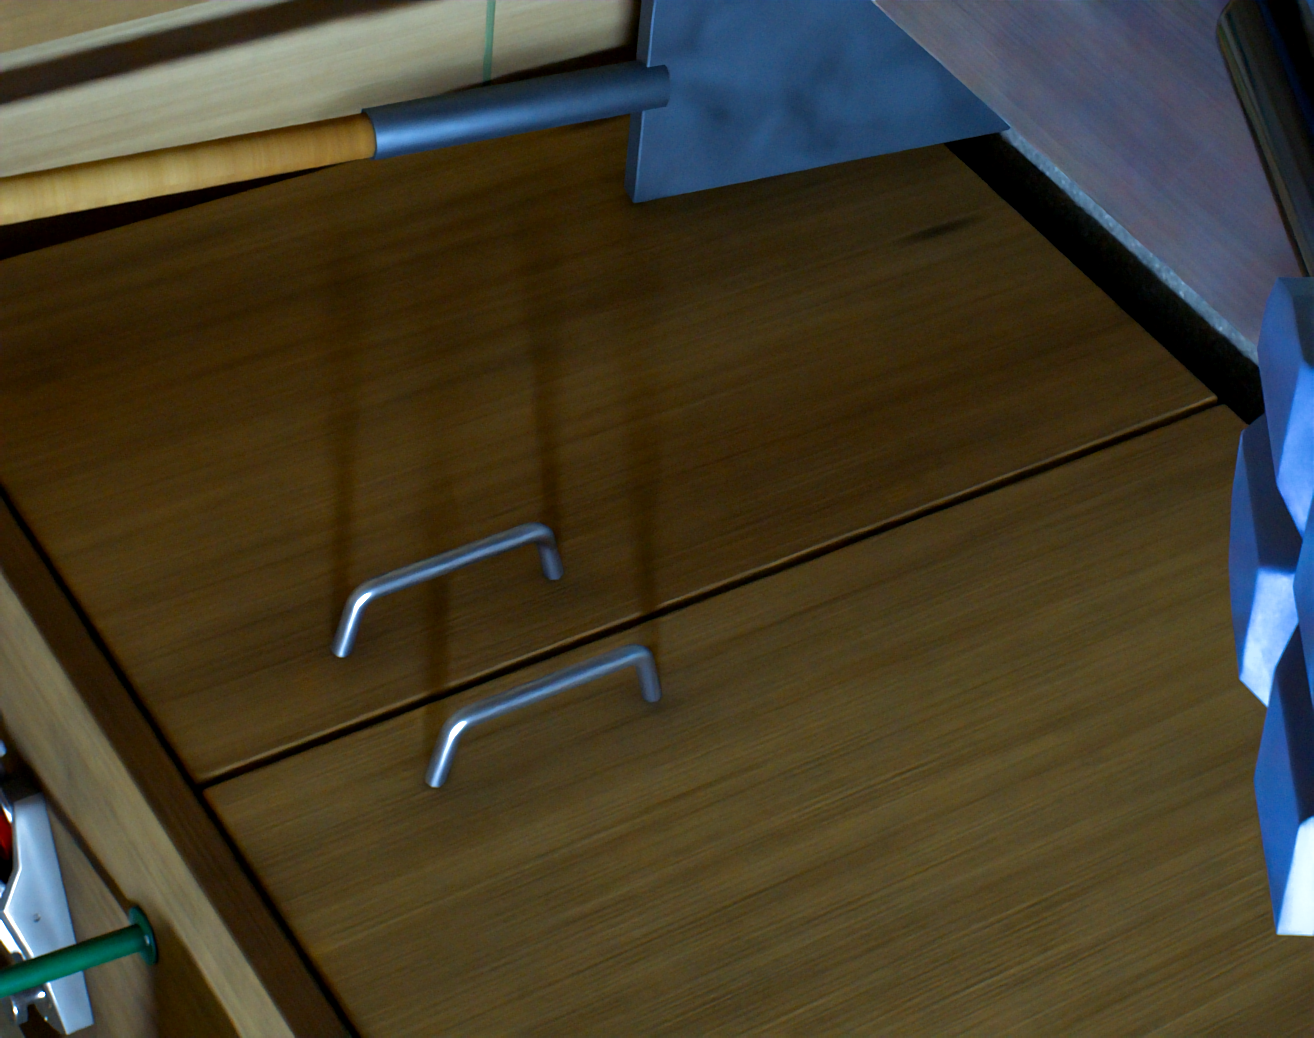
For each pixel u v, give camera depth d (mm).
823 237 2137
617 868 1687
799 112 2157
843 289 2095
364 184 2134
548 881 1675
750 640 1831
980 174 2295
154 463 1899
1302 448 117
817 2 2113
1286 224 497
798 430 1979
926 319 2079
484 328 2028
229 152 1973
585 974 1629
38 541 1840
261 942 1623
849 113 2177
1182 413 2032
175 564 1834
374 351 1999
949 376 2035
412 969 1621
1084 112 597
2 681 1857
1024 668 1834
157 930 1721
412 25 2185
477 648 1804
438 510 1891
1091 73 592
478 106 2033
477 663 1795
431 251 2084
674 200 2154
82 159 2089
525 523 1889
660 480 1931
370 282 2053
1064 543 1922
